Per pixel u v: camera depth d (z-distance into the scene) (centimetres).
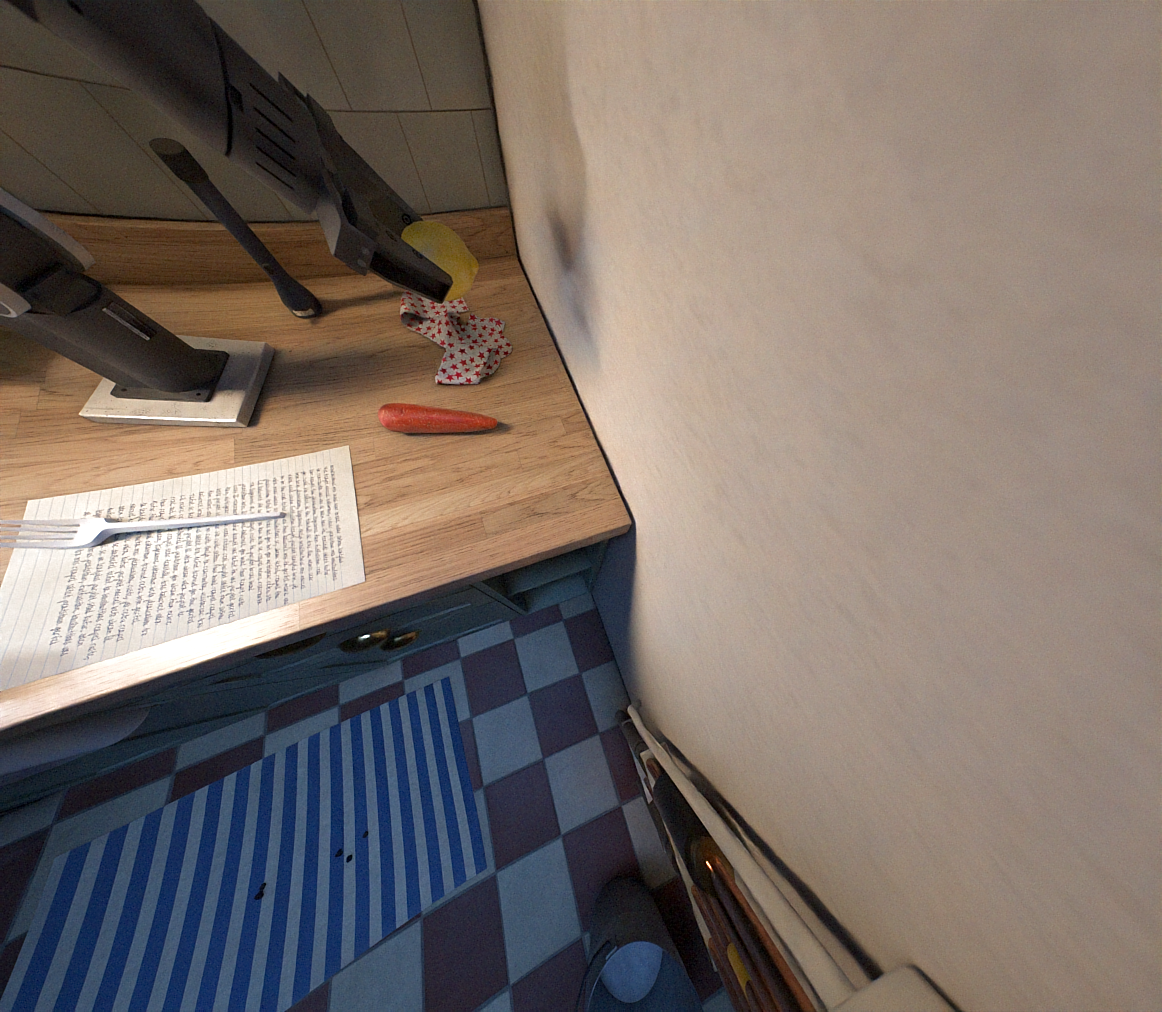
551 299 49.8
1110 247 7.8
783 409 15.4
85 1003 90.5
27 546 37.4
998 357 9.2
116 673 34.3
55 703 33.4
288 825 99.6
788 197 12.8
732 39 13.8
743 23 13.3
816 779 22.5
